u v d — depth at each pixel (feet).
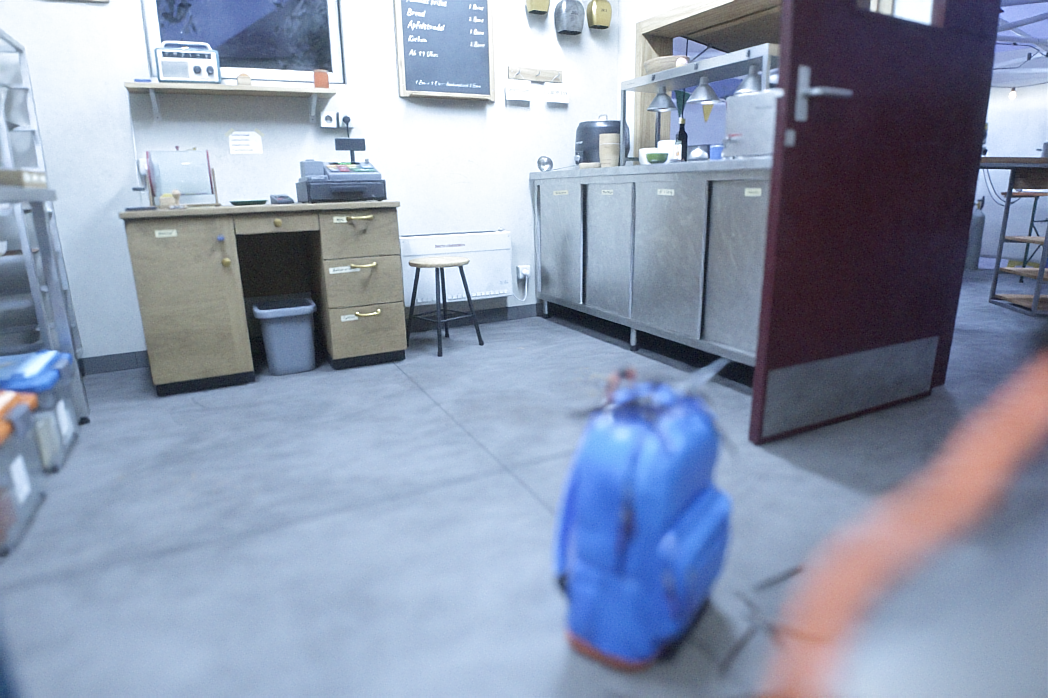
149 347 7.498
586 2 11.314
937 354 7.112
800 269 5.654
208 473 5.593
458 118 10.673
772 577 3.955
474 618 3.638
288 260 9.746
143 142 8.508
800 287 5.712
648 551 3.010
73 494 5.183
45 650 3.326
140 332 9.058
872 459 5.633
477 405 7.310
